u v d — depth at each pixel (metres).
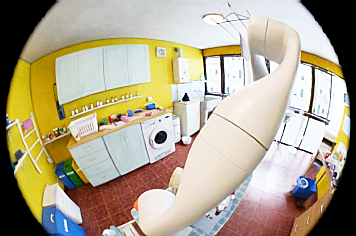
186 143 2.436
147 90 2.134
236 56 2.253
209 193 0.095
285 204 0.612
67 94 0.896
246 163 0.085
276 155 1.591
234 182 0.090
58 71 0.677
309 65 0.758
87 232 0.440
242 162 0.085
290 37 0.053
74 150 0.927
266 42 0.093
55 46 0.494
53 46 0.454
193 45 2.476
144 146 1.721
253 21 0.085
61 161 1.079
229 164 0.089
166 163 1.920
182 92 2.793
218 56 2.623
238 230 0.619
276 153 1.644
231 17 0.867
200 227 0.298
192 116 2.586
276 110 0.075
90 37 0.913
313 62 0.614
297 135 1.383
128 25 1.029
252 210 0.806
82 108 1.292
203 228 0.291
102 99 1.558
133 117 1.693
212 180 0.094
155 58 2.025
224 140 0.095
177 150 2.283
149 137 1.746
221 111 0.110
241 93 0.100
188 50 2.548
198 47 2.660
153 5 0.678
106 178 1.320
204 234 0.262
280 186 0.932
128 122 1.499
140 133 1.618
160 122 1.830
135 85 1.927
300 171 0.932
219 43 2.151
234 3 0.530
